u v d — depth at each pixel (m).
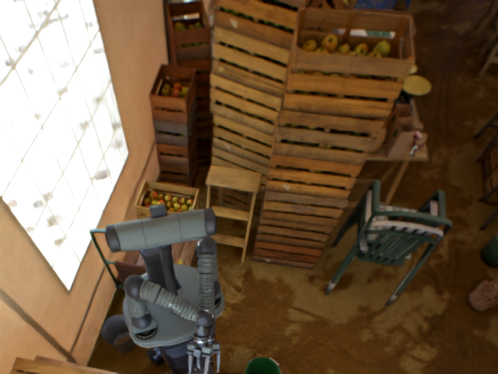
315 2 1.972
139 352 2.838
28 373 1.796
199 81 2.829
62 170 1.932
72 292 2.331
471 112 3.844
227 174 2.602
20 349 1.903
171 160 3.024
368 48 1.861
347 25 1.784
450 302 2.988
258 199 3.276
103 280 2.784
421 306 2.975
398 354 2.818
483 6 4.575
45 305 2.051
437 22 4.453
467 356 2.808
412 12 4.536
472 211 3.343
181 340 1.734
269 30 2.030
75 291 2.370
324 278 3.082
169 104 2.573
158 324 1.740
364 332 2.891
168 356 2.020
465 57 4.193
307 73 1.787
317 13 1.759
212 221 1.133
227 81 2.403
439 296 3.009
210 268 1.368
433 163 3.572
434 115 3.830
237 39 2.160
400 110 2.507
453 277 3.078
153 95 2.534
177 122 2.690
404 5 4.595
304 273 3.102
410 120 2.429
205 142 3.337
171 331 1.727
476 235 3.241
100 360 2.815
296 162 2.155
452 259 3.146
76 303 2.418
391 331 2.892
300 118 1.902
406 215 2.079
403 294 3.019
